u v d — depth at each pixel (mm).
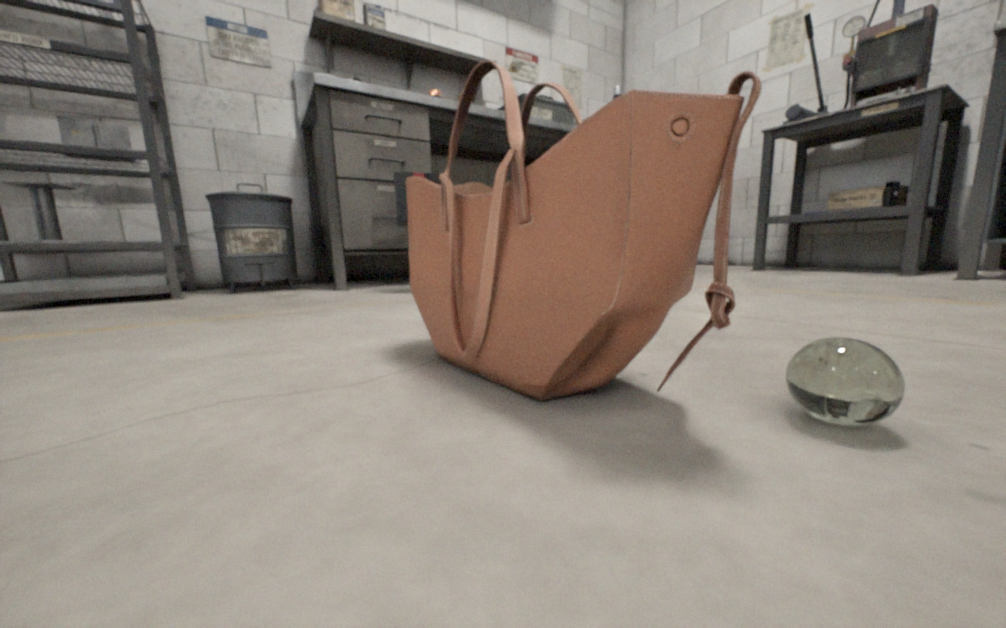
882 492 252
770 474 274
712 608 175
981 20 1758
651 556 205
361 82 1640
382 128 1726
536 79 2919
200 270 1974
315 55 2128
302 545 220
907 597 178
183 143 1876
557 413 386
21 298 1326
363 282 2200
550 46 2961
